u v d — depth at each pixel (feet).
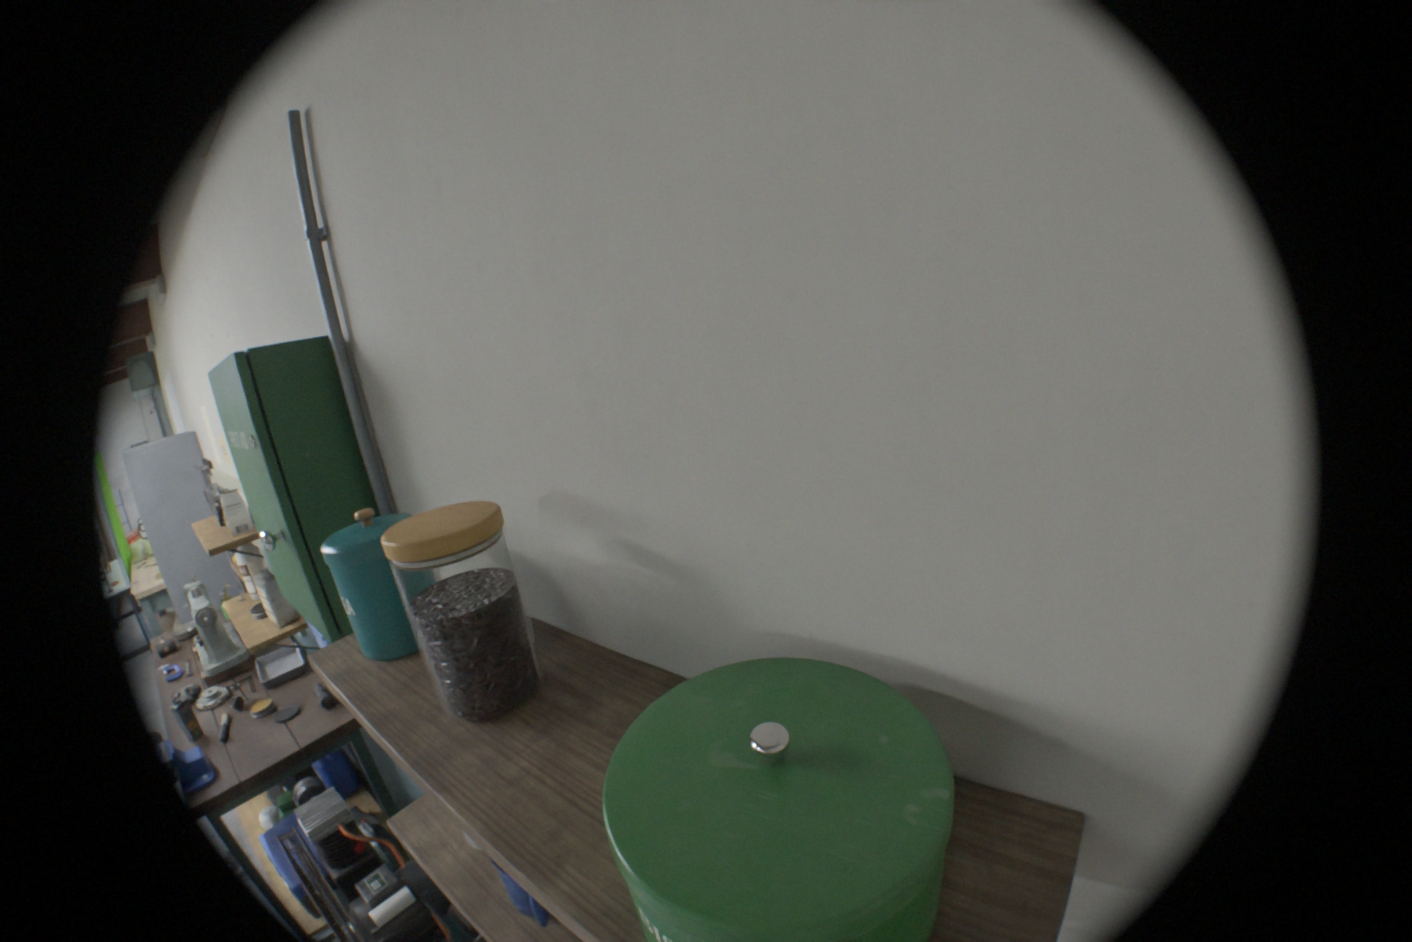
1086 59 0.618
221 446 6.672
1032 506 0.864
